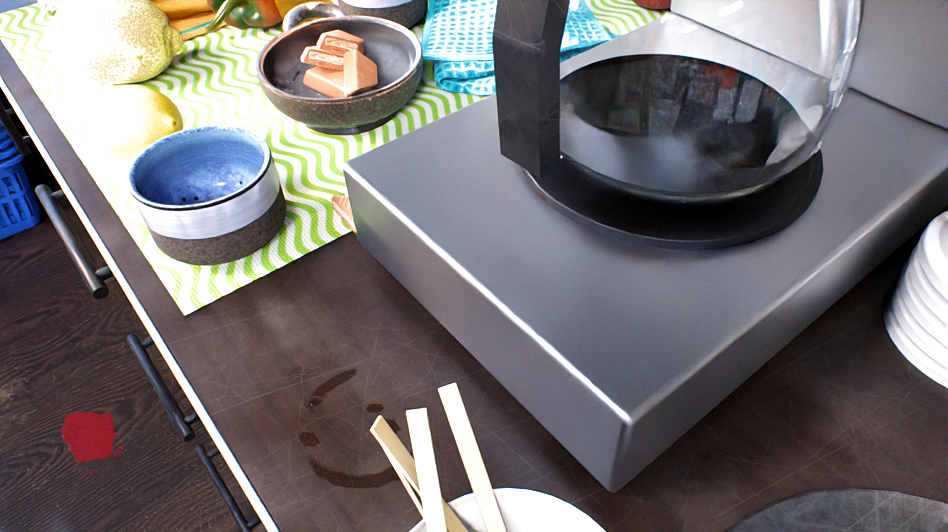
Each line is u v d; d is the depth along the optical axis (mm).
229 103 564
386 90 494
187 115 553
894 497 317
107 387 1456
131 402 1429
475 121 409
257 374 374
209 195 458
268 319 402
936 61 379
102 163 510
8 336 1560
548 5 240
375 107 498
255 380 371
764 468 331
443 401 218
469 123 408
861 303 403
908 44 387
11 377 1480
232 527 1238
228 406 360
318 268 431
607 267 322
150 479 1307
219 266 432
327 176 494
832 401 356
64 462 1335
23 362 1508
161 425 1389
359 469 334
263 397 364
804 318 353
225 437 348
